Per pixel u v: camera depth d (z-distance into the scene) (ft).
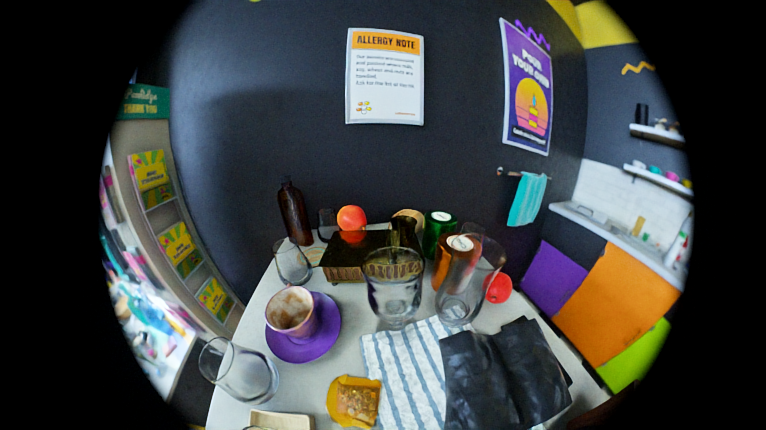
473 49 1.126
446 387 0.376
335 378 0.418
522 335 0.488
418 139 1.509
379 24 0.873
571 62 1.225
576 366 0.244
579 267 1.907
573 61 1.209
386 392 0.384
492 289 0.730
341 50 0.945
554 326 2.307
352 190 1.576
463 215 2.073
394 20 0.870
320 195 1.511
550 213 2.730
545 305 2.632
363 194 1.623
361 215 1.234
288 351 0.466
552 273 2.600
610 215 1.844
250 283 1.716
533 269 3.200
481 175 1.873
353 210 1.218
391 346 0.588
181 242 0.631
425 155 1.599
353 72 1.049
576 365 0.249
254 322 0.568
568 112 1.771
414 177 1.677
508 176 2.000
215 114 0.793
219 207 1.193
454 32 1.003
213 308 0.836
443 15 0.879
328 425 0.226
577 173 2.686
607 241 1.327
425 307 0.814
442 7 0.817
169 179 0.490
